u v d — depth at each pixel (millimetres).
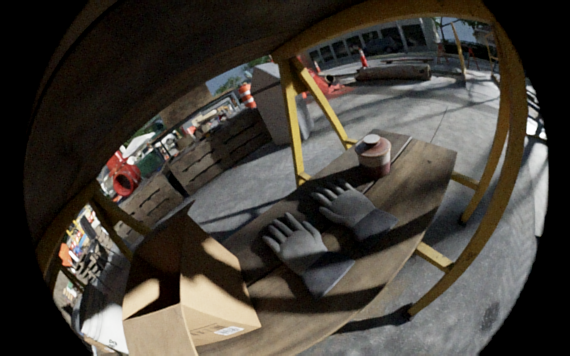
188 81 326
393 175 411
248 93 5346
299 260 312
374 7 151
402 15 126
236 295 259
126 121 236
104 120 138
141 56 95
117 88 107
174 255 319
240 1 103
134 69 106
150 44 88
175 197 1611
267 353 178
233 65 440
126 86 124
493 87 674
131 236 1396
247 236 463
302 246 337
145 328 95
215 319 165
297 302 260
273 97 1372
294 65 514
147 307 184
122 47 57
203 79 405
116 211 358
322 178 539
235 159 1836
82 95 51
